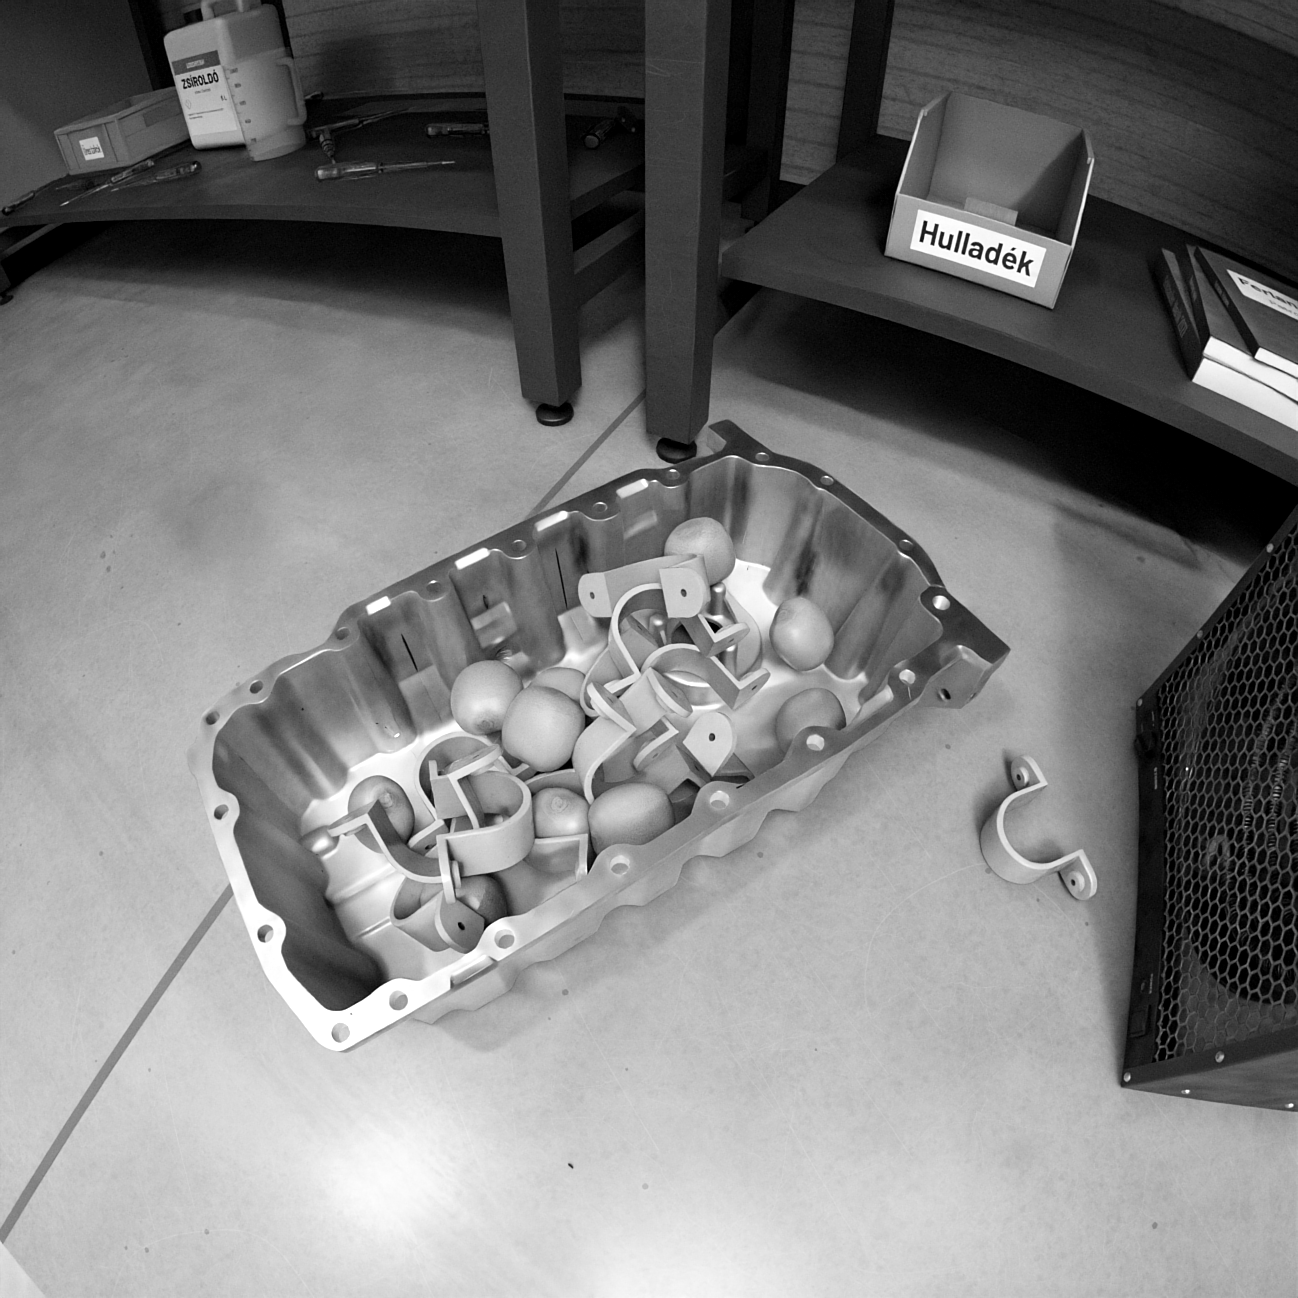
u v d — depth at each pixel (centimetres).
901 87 85.1
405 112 95.3
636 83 102.2
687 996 39.5
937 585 42.4
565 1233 31.2
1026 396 76.9
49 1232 27.2
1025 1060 36.0
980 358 81.7
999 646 39.6
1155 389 43.8
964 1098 35.0
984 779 47.6
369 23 108.0
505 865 37.7
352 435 71.5
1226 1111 32.1
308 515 64.1
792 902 42.9
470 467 67.5
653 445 69.2
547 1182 33.0
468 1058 37.1
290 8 109.2
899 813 46.3
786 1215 31.7
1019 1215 30.4
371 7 104.8
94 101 113.6
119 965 38.7
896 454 68.9
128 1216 29.0
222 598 58.0
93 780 47.0
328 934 37.8
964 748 49.1
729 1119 35.1
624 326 83.9
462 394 75.3
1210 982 30.9
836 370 78.2
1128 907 41.3
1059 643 54.7
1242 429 41.7
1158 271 58.1
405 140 82.4
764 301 88.5
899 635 44.5
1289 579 33.5
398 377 78.1
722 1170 33.4
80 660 54.0
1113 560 60.7
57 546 63.2
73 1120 32.0
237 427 73.8
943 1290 28.3
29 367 90.9
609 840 38.7
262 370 81.3
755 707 50.8
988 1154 32.9
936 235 50.4
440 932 33.7
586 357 79.4
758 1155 33.8
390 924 41.3
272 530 63.0
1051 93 75.1
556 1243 30.9
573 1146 34.2
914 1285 28.7
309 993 28.2
